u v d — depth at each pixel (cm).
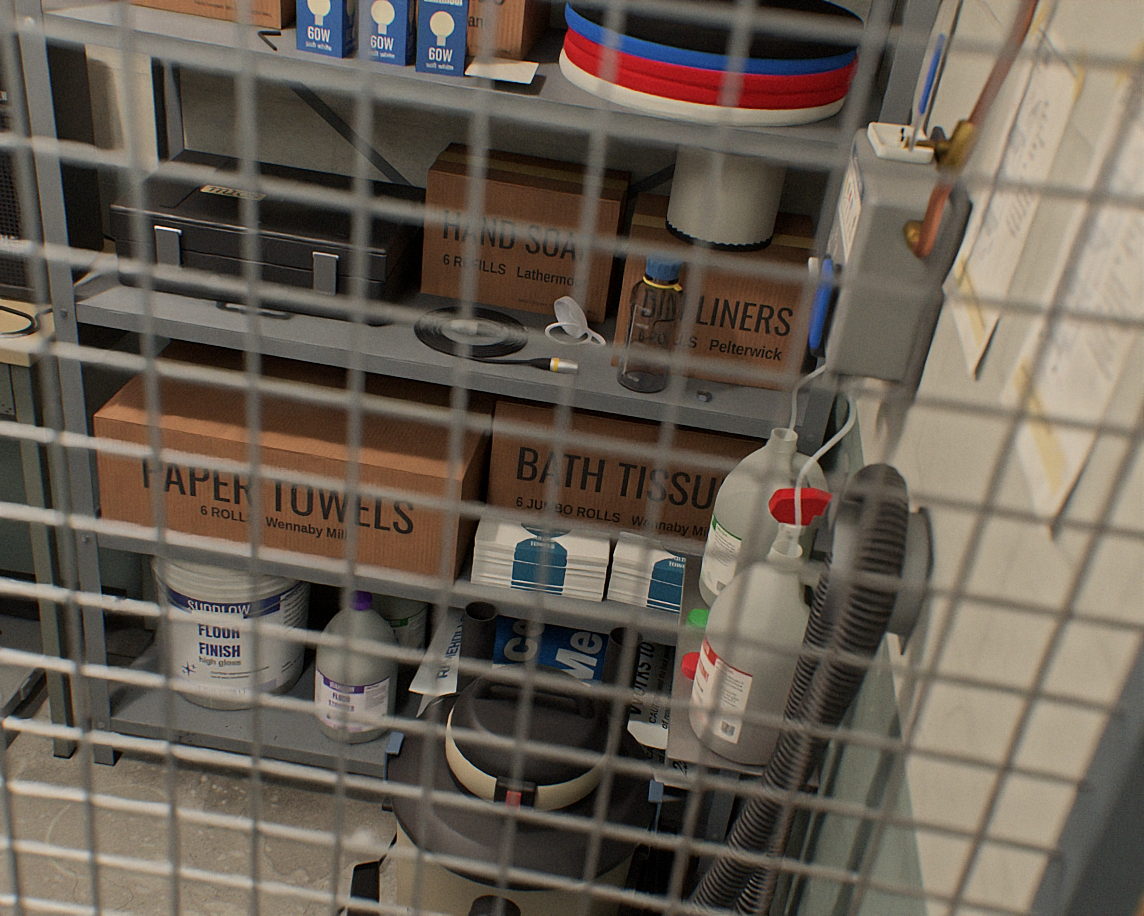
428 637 277.4
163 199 208.0
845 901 140.9
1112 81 98.2
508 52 190.4
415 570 220.5
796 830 179.7
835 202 53.2
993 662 100.9
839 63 180.3
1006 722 95.5
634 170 225.2
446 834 188.9
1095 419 87.3
